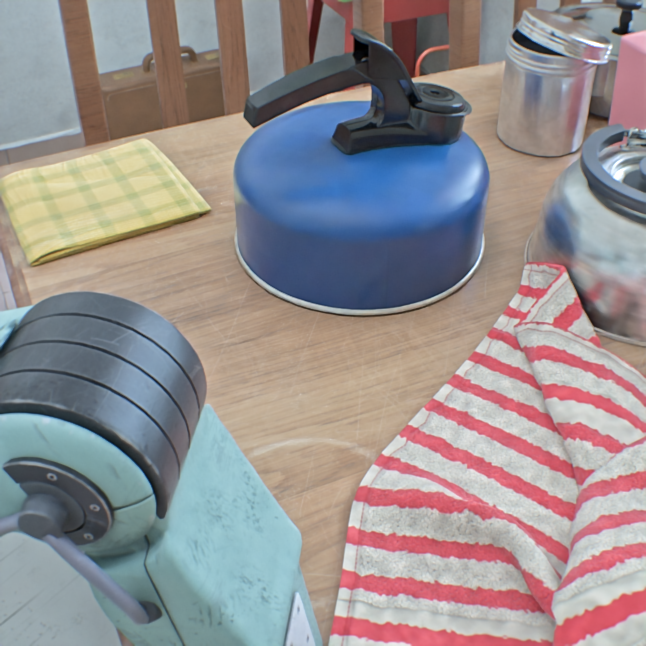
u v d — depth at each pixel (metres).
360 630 0.447
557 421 0.543
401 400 0.580
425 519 0.492
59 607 0.628
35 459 0.273
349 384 0.591
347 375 0.598
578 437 0.527
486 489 0.518
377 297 0.636
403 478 0.518
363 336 0.628
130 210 0.738
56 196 0.757
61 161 0.814
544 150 0.817
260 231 0.639
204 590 0.314
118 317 0.303
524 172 0.802
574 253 0.624
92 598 0.635
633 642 0.396
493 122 0.875
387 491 0.510
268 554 0.364
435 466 0.532
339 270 0.622
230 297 0.661
